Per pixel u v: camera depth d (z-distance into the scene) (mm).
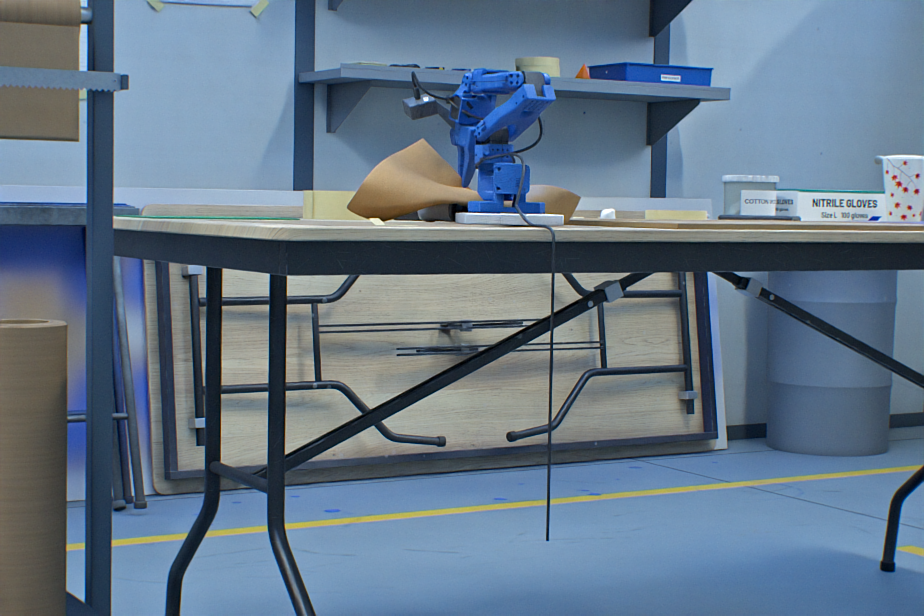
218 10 4344
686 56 5144
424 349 4492
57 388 2128
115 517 3881
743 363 5340
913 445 5293
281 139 4459
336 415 4434
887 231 2478
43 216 3959
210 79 4345
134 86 4240
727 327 5297
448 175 2474
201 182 4350
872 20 5533
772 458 4965
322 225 2080
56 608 2146
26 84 2085
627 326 4951
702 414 5068
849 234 2438
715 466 4793
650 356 4985
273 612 3017
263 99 4425
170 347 4164
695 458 4937
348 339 4471
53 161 4145
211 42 4340
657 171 5111
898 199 3164
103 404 2249
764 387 5392
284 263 2023
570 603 3124
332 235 2004
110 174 2233
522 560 3490
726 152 5249
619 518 3975
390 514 3973
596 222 2442
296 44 4461
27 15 2120
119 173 4234
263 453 4317
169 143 4298
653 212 2942
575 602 3132
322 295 4374
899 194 3161
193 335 4206
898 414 5707
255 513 3958
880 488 4470
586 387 4856
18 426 2095
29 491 2106
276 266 2044
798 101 5389
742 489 4413
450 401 4617
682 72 4836
